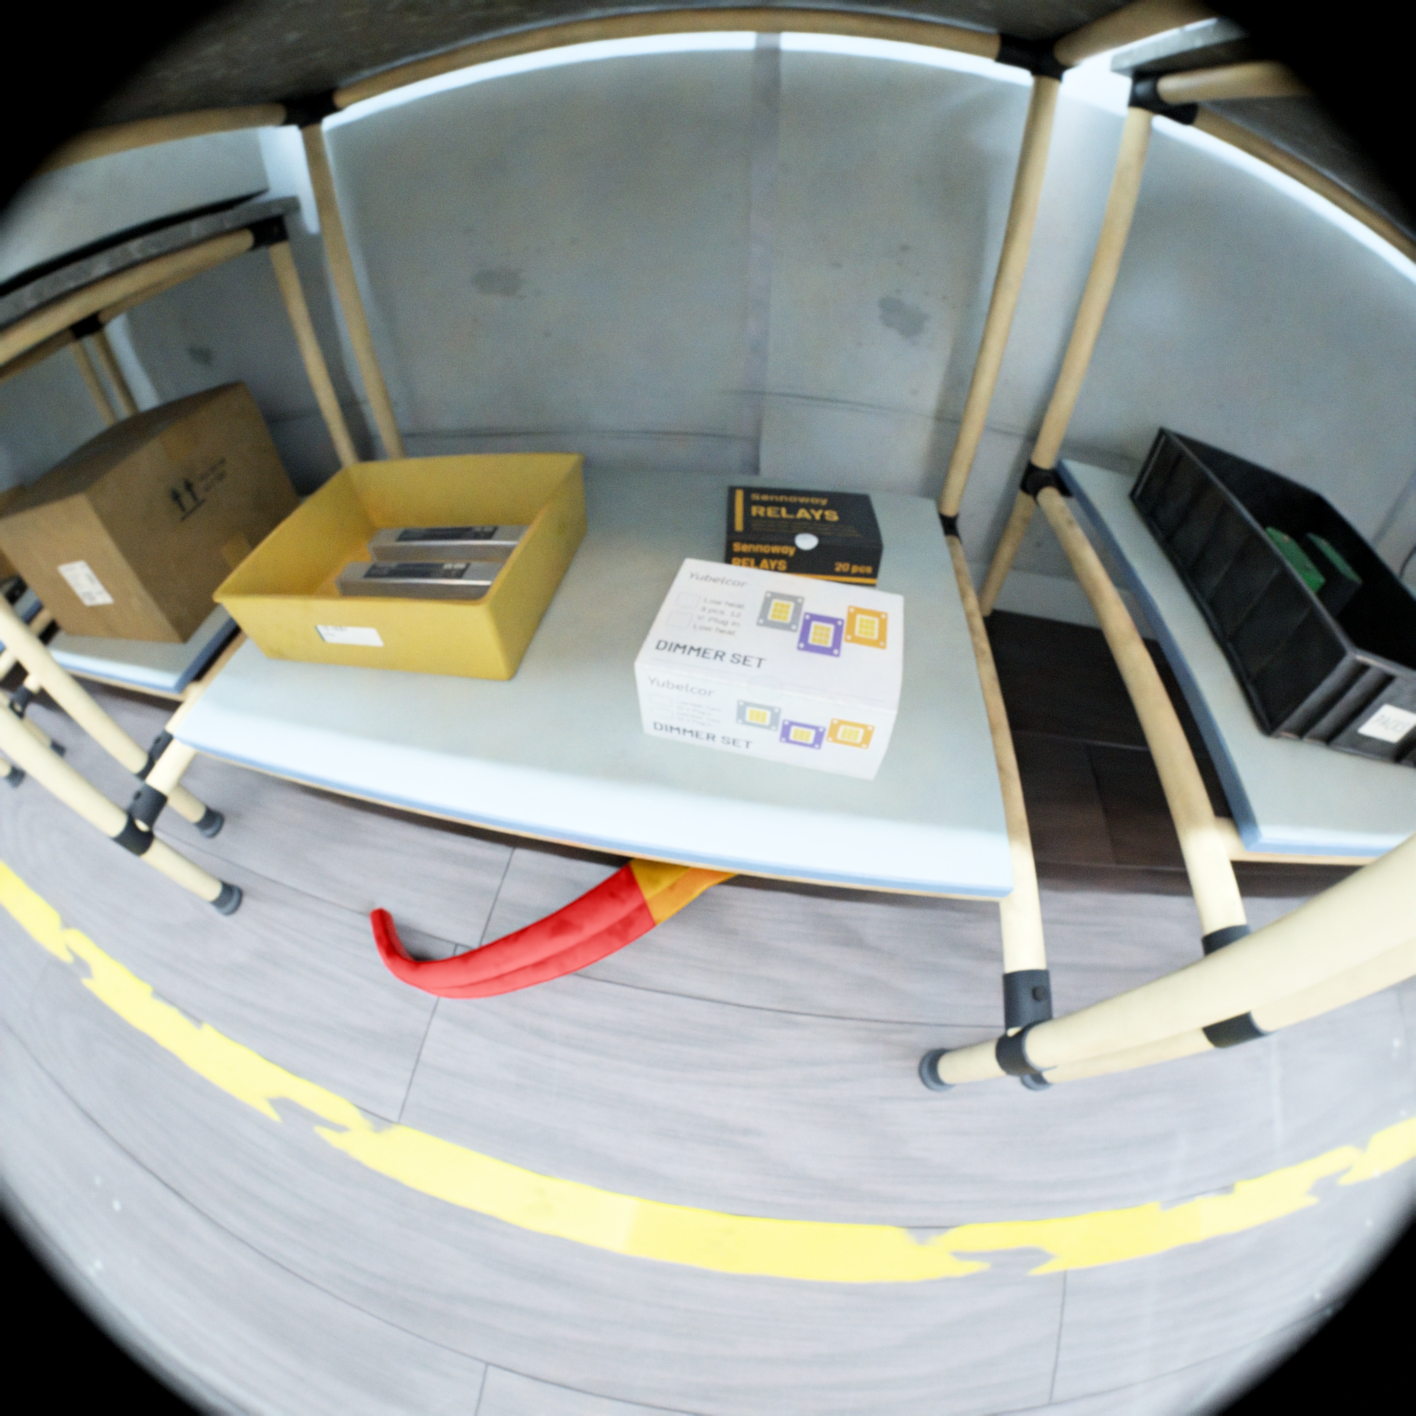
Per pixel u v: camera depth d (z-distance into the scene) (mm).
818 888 534
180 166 265
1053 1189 334
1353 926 95
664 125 400
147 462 432
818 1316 286
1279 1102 333
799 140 398
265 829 557
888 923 509
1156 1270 262
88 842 516
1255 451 511
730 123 393
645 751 397
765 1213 346
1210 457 422
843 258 493
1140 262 401
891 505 626
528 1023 446
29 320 202
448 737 404
